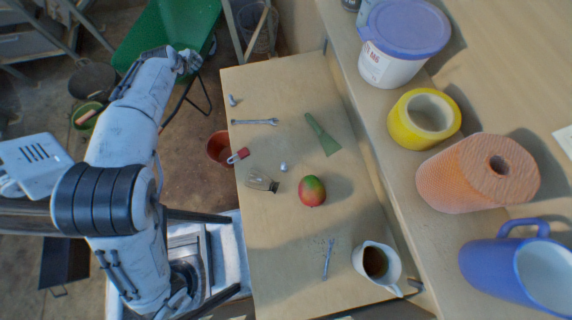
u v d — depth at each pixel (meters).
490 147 0.289
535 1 0.274
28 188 0.401
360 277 0.740
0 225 0.607
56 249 1.487
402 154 0.402
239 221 1.523
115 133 0.321
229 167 1.806
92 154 0.305
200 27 1.841
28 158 0.409
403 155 0.401
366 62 0.427
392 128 0.400
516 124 0.322
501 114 0.339
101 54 2.340
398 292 0.607
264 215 0.822
